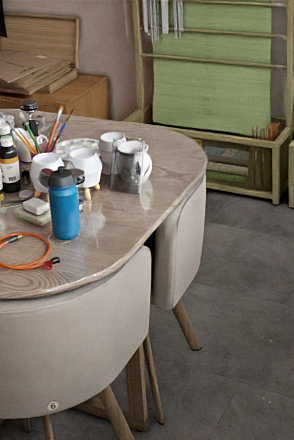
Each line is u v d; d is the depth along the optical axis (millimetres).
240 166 3833
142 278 2185
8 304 1950
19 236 2160
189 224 2402
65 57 4466
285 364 2796
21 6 4558
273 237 3543
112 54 4364
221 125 3996
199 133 3871
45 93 4236
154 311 3116
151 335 2985
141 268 2169
